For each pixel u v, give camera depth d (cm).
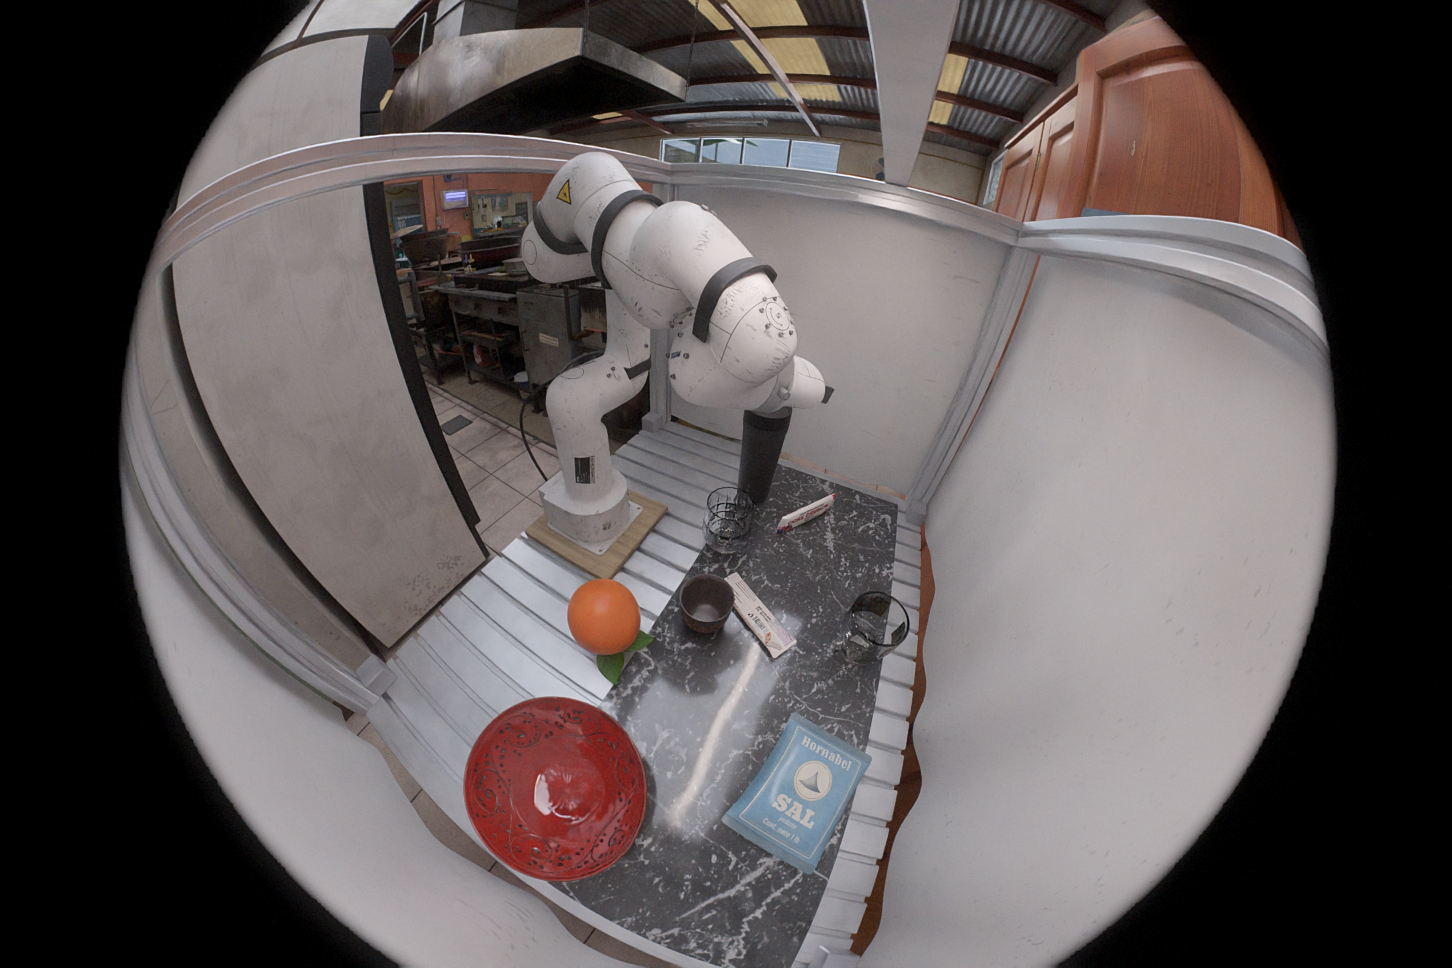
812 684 42.2
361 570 77.5
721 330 25.2
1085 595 20.2
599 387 45.8
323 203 41.6
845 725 37.6
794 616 50.9
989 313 49.2
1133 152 24.0
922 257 51.7
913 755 56.4
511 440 203.2
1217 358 10.3
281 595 47.9
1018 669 24.2
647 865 22.8
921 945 10.4
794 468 81.1
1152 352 17.2
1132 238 15.8
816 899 20.2
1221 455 9.8
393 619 90.3
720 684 41.6
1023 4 67.3
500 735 27.9
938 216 43.6
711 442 86.2
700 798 29.7
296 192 11.9
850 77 243.8
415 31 108.3
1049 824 11.0
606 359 48.8
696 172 55.0
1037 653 22.7
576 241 32.5
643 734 35.1
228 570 12.2
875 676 43.2
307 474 58.2
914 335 59.0
